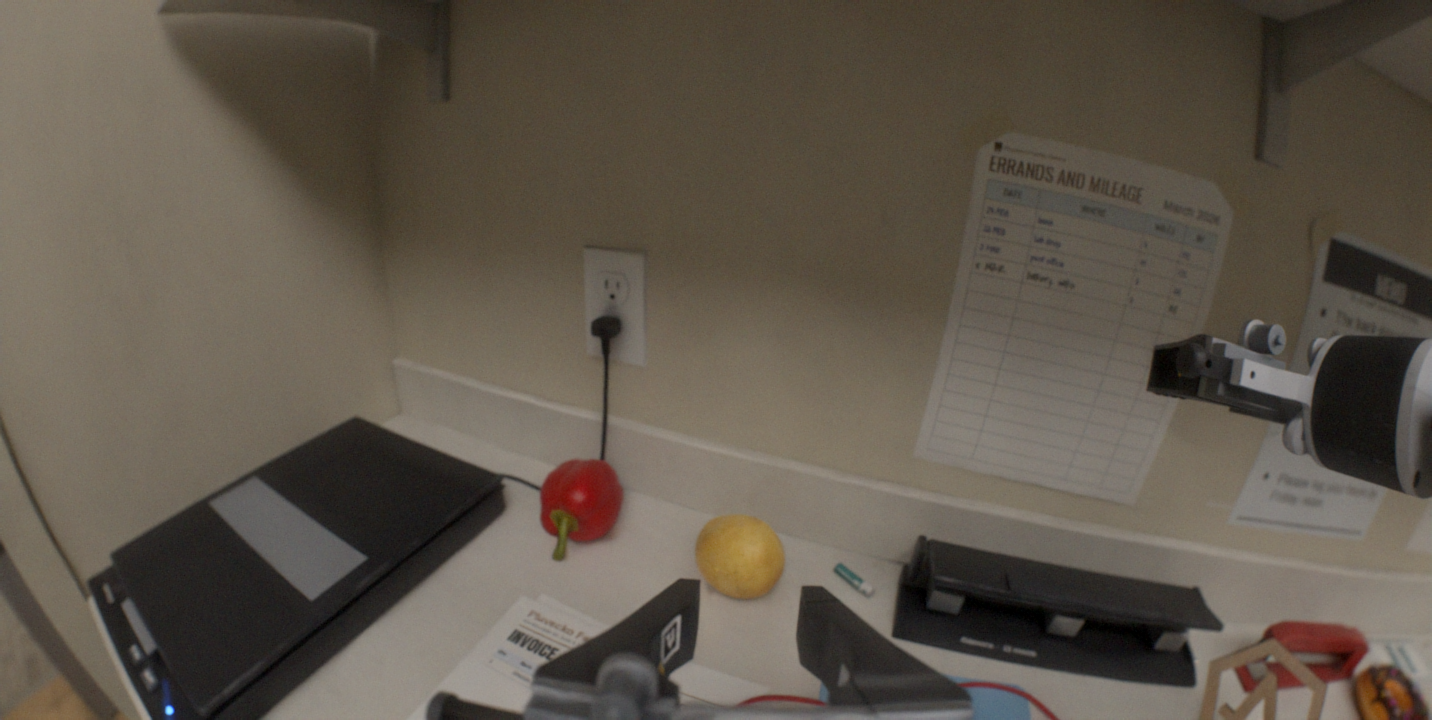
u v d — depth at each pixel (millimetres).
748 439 500
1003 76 307
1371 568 244
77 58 212
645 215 459
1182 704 270
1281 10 167
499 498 493
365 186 569
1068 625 337
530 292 542
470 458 598
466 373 629
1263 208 248
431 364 654
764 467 481
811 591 194
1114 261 317
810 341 441
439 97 485
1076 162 306
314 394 558
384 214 596
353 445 518
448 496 454
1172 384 208
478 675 328
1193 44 234
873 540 463
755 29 363
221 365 436
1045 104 302
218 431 441
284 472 457
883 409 435
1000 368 381
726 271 448
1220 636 320
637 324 497
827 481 460
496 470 579
